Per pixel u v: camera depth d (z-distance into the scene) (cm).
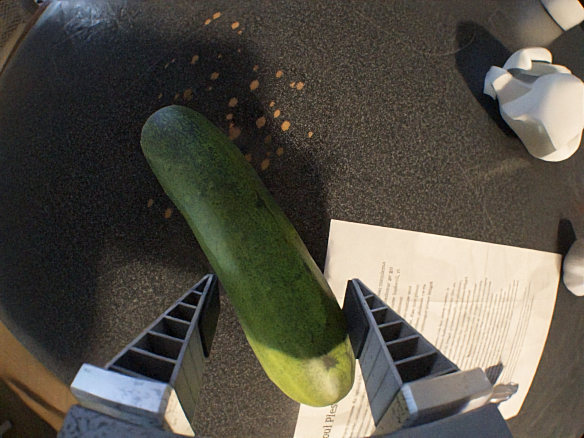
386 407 7.0
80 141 14.3
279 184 15.0
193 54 15.0
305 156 15.1
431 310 15.2
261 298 10.4
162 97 14.8
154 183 14.6
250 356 14.5
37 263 13.7
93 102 14.5
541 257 16.1
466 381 5.9
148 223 14.5
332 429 14.5
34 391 77.7
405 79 15.8
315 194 15.1
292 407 14.5
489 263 15.6
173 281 14.4
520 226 16.0
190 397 7.5
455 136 15.8
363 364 9.6
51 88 14.2
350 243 15.1
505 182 16.0
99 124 14.4
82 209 14.2
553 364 16.0
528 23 17.8
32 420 75.4
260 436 14.3
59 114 14.2
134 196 14.5
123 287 14.2
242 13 15.3
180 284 14.4
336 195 15.1
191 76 14.9
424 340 8.3
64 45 14.4
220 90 15.0
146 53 14.8
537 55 10.6
